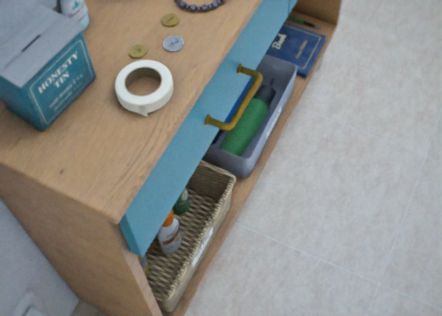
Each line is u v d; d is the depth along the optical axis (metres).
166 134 0.658
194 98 0.691
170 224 1.156
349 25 1.854
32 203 0.758
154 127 0.663
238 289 1.403
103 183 0.626
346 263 1.430
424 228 1.473
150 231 0.748
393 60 1.773
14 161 0.644
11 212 0.867
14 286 0.989
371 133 1.632
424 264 1.421
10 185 0.740
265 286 1.406
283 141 1.624
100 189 0.622
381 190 1.535
